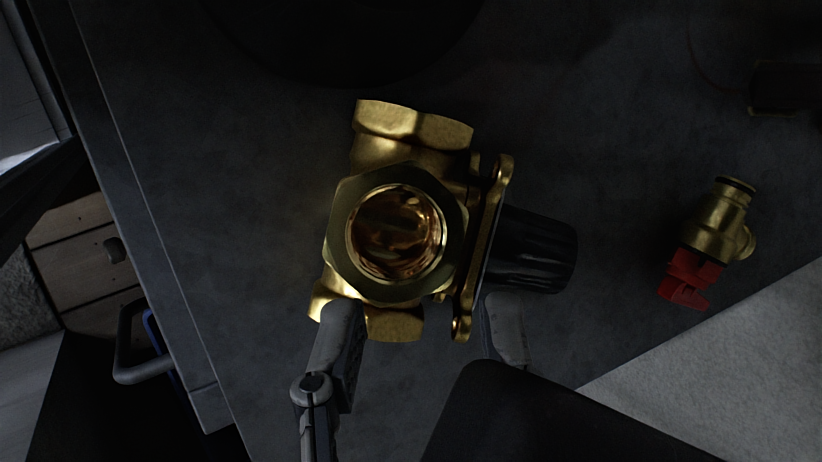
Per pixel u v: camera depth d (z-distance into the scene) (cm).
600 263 33.5
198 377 30.9
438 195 21.6
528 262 25.1
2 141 88.5
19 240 44.7
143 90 24.0
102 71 23.4
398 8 20.5
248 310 27.1
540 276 25.3
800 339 59.0
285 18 23.0
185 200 25.3
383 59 25.0
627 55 31.8
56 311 110.1
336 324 19.5
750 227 37.2
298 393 17.1
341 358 18.3
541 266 25.2
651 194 34.0
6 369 99.8
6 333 106.6
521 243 24.9
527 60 29.8
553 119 30.9
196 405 31.1
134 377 37.1
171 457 121.4
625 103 32.3
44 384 90.2
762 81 29.8
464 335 23.2
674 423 82.9
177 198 25.2
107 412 115.4
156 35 23.8
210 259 26.1
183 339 30.3
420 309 25.7
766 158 36.7
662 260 35.1
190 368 30.6
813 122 37.7
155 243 29.0
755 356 65.2
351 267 21.7
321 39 23.7
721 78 34.3
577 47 30.6
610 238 33.5
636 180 33.4
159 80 24.1
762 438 68.3
